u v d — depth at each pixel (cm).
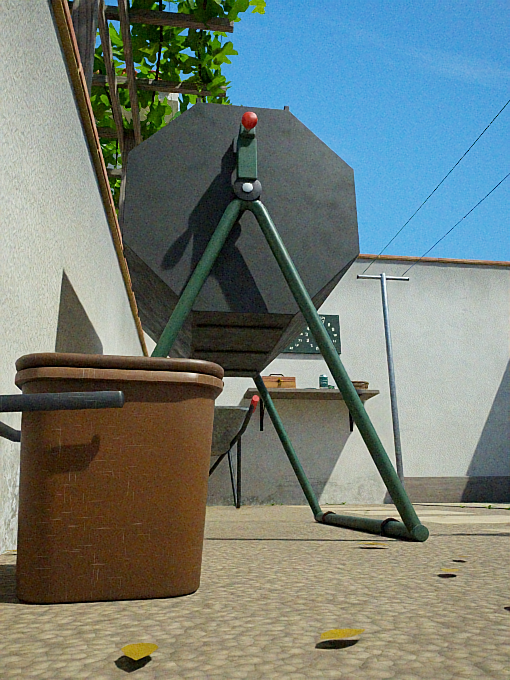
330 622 34.2
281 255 101.5
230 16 242.8
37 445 43.1
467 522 142.6
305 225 110.1
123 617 36.1
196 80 282.4
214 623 34.2
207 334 116.3
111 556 42.1
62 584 40.9
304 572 55.9
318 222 110.7
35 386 44.2
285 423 401.4
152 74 282.1
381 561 64.2
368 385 419.2
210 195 109.1
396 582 49.1
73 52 106.8
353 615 36.0
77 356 44.3
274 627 33.0
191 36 245.3
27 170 83.8
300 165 114.2
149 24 248.6
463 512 212.3
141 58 258.7
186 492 44.7
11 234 77.0
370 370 423.1
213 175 110.6
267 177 112.2
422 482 396.0
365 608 38.2
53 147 99.3
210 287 103.3
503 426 424.8
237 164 106.0
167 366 45.9
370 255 451.1
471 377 433.3
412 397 421.3
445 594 43.1
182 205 107.6
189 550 44.1
